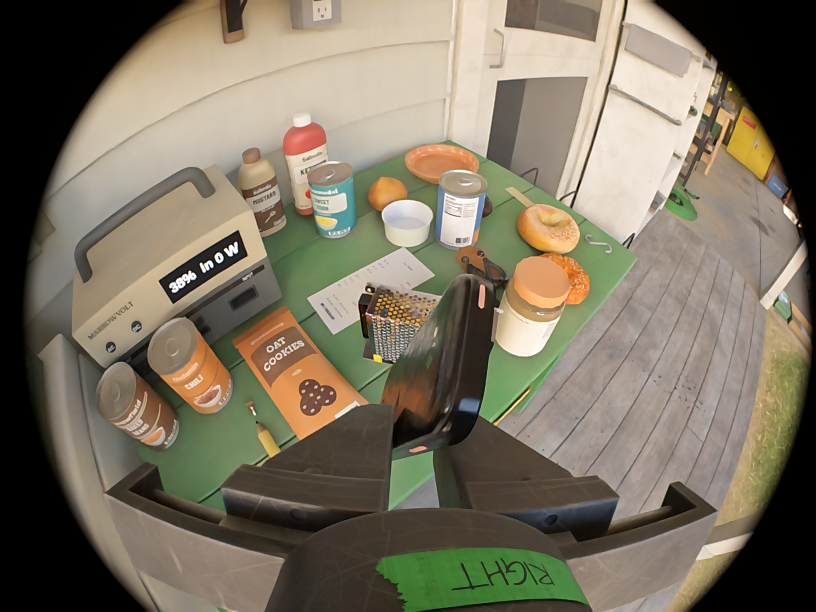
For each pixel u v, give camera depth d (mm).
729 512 882
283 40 429
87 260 303
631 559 52
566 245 573
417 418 110
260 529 58
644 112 1164
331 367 429
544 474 89
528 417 1195
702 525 53
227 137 498
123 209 311
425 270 558
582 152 1493
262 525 59
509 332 437
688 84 886
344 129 670
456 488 83
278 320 464
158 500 62
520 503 64
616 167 1474
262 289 475
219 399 397
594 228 653
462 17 584
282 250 580
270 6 362
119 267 325
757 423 1118
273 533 57
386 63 605
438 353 110
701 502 59
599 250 613
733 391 1229
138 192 428
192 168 359
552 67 928
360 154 742
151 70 305
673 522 55
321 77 541
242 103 474
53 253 336
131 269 322
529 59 838
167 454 360
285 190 670
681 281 1655
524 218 594
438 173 717
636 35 877
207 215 376
